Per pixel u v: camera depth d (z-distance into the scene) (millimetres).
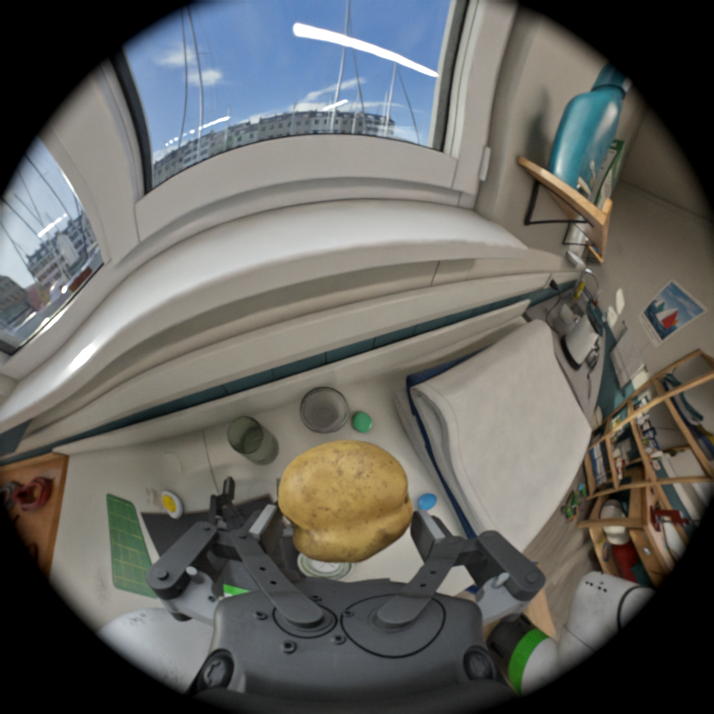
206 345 276
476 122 122
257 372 368
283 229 180
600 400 1066
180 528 203
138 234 110
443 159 199
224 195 154
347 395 462
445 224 228
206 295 140
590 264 944
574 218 252
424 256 206
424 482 364
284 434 400
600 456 735
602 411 1000
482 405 350
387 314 367
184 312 138
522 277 488
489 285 435
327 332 339
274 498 323
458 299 425
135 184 54
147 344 208
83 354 68
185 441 349
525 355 424
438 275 376
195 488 292
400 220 213
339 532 82
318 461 100
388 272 325
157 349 226
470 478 315
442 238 199
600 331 810
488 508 277
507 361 404
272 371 393
